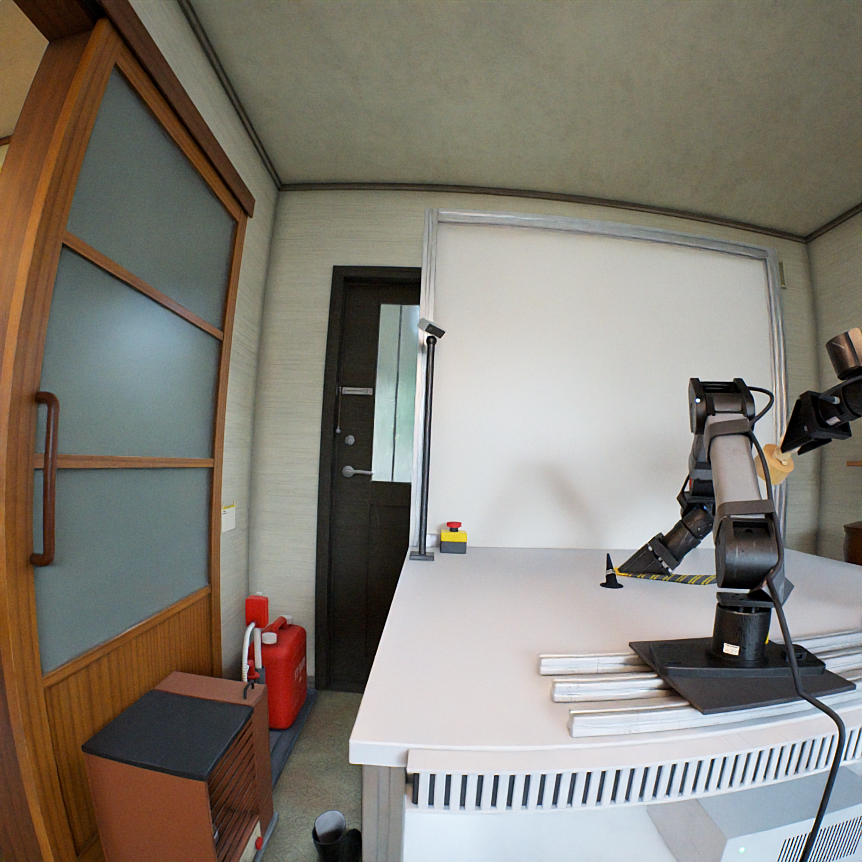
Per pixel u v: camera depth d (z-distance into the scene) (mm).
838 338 621
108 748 778
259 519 2104
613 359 1420
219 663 1622
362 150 1892
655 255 1434
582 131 1667
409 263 2156
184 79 1163
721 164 1716
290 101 1559
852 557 1527
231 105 1509
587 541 1397
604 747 363
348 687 2108
